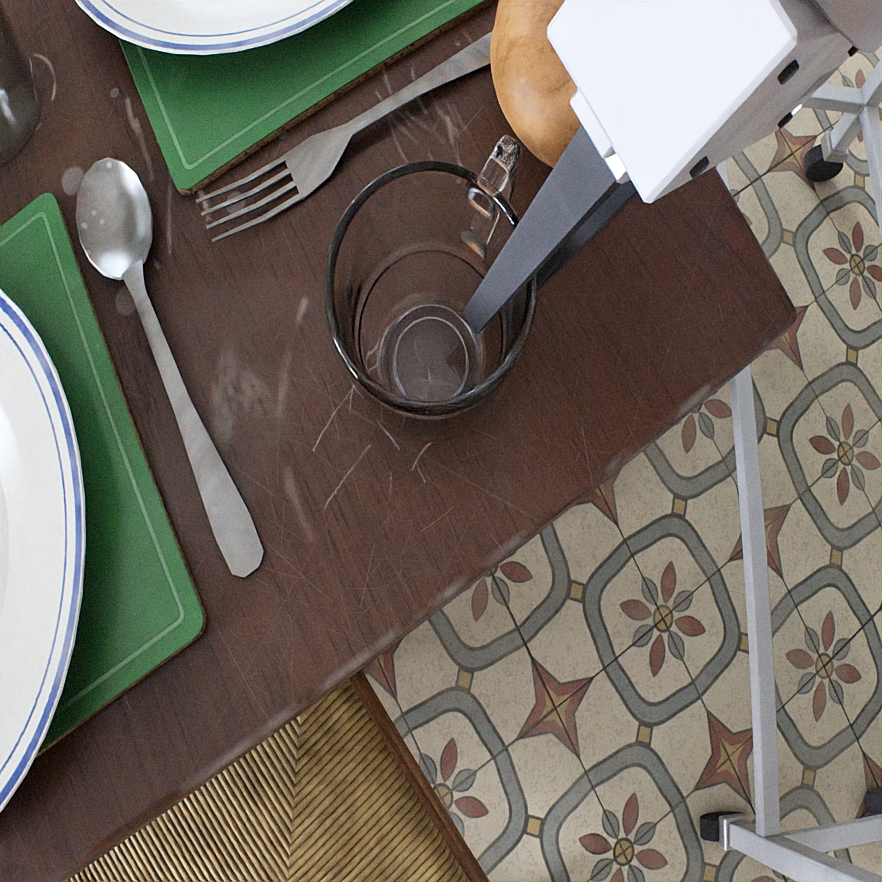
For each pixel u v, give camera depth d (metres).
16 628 0.315
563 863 1.023
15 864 0.313
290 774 0.628
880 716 1.064
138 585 0.334
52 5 0.405
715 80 0.165
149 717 0.329
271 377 0.361
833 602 1.099
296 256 0.373
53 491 0.323
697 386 0.363
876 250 1.218
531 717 1.063
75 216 0.377
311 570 0.343
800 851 0.753
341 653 0.336
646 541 1.114
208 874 0.609
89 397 0.351
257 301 0.368
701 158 0.188
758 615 0.893
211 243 0.374
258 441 0.355
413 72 0.395
